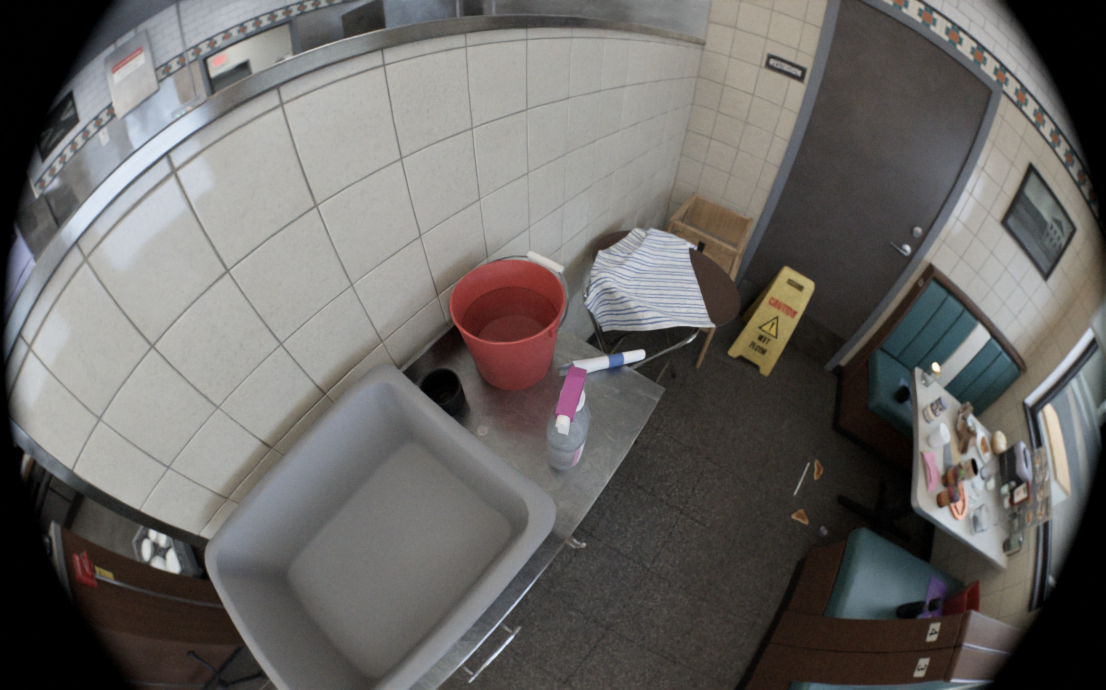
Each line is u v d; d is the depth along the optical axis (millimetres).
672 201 1896
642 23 1235
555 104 673
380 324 590
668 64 995
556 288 658
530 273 694
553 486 587
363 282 512
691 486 1420
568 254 1126
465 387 710
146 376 208
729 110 1326
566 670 905
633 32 712
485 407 683
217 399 329
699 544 1244
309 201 360
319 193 367
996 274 671
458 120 499
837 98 935
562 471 606
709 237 1376
